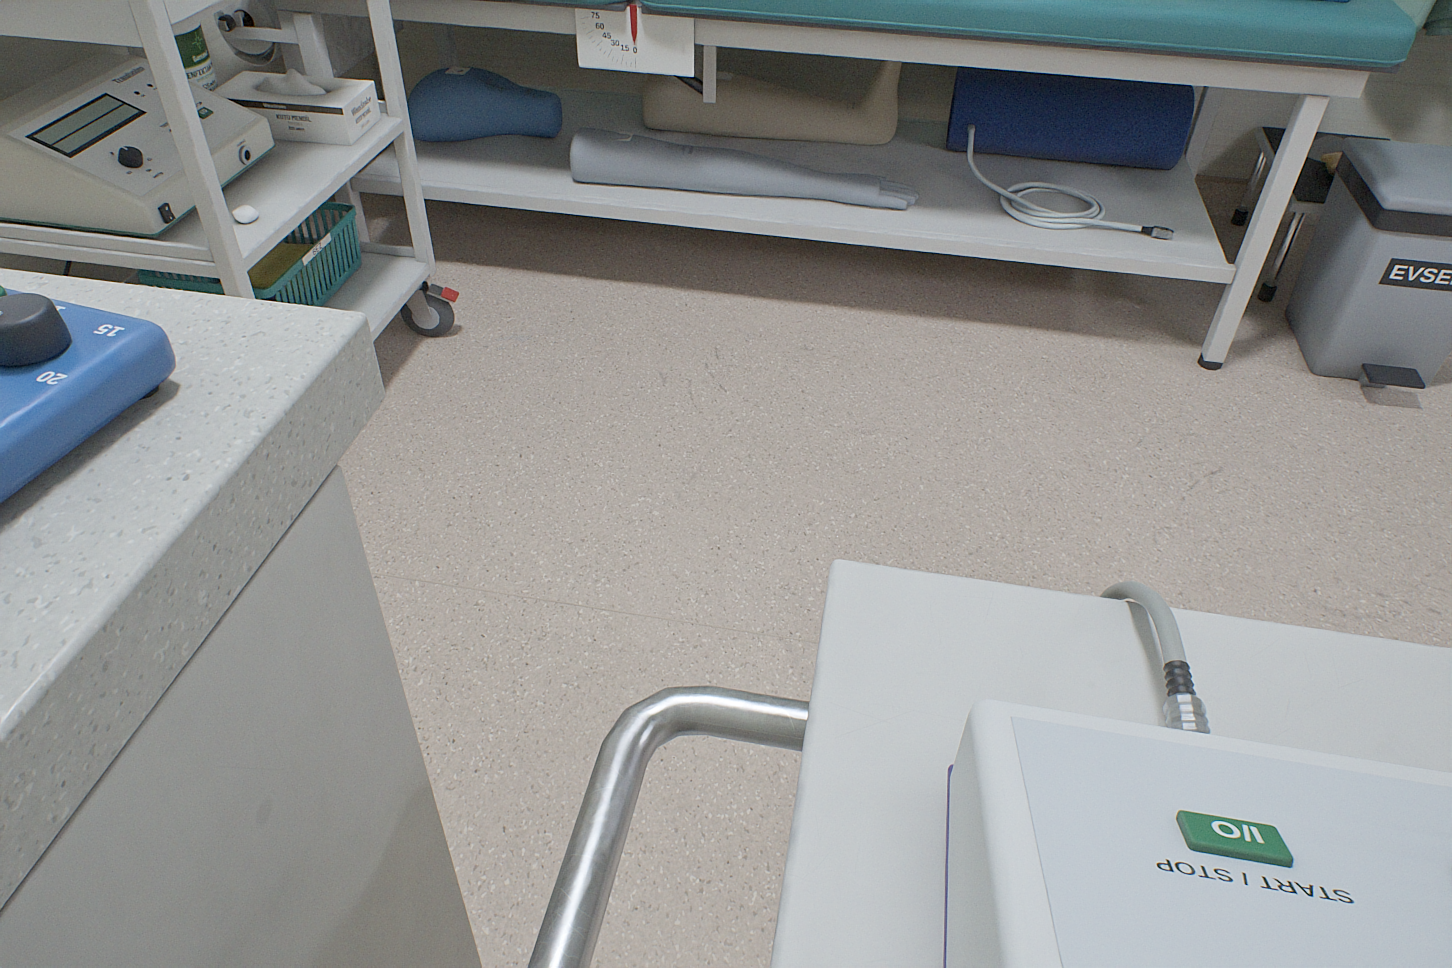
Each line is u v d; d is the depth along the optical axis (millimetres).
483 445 1676
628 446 1682
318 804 388
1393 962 236
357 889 433
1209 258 1799
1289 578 1480
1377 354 1830
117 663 268
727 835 1150
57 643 253
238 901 342
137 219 1297
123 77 1432
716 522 1546
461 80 2055
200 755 310
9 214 1330
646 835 1148
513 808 1171
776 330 1964
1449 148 1802
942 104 2362
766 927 1071
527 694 1294
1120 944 233
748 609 1412
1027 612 443
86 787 263
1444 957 239
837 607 443
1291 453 1704
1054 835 270
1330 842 278
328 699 385
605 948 1050
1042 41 1573
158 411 326
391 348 1889
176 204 1338
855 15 1589
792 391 1811
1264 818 286
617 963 1039
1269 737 396
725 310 2016
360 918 440
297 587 352
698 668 1331
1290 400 1821
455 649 1347
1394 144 1811
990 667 420
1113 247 1823
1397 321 1783
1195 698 364
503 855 1126
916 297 2070
